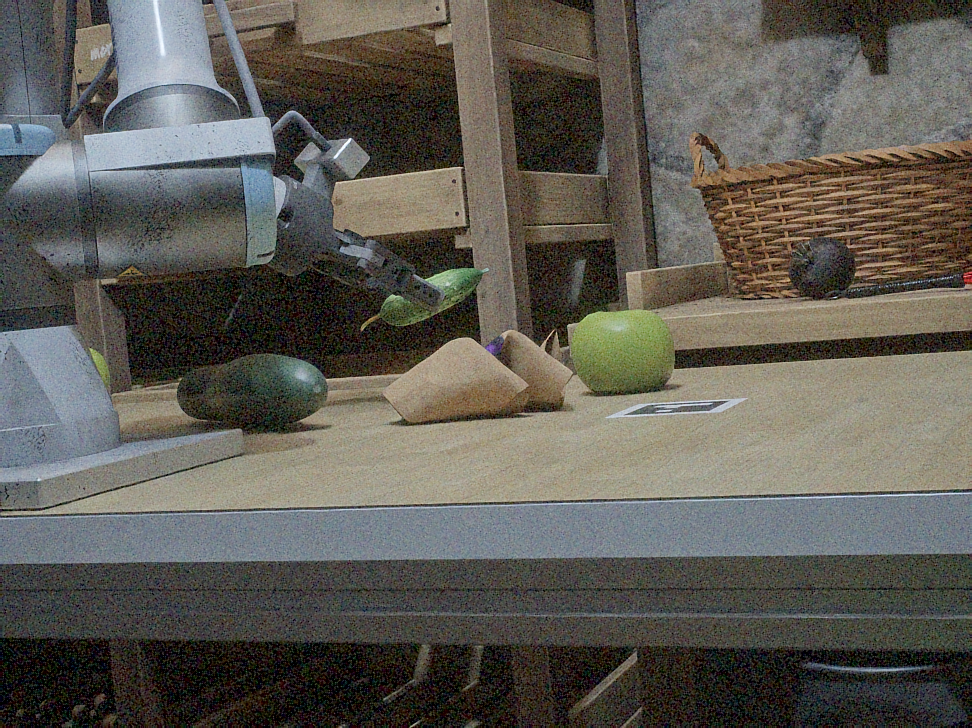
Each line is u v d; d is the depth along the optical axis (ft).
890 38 6.396
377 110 7.405
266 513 2.454
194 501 2.617
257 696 6.729
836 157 5.208
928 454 2.352
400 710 6.873
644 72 6.833
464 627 2.367
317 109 7.534
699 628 2.213
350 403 4.430
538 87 7.052
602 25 6.671
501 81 5.288
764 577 2.167
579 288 7.052
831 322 4.612
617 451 2.749
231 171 3.085
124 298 8.126
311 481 2.736
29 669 7.968
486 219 5.288
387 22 5.358
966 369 3.677
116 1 3.321
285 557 2.448
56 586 2.683
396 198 5.407
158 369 7.830
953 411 2.868
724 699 6.963
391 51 5.899
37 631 2.709
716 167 6.755
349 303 7.554
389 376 5.488
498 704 6.821
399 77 6.669
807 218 5.322
